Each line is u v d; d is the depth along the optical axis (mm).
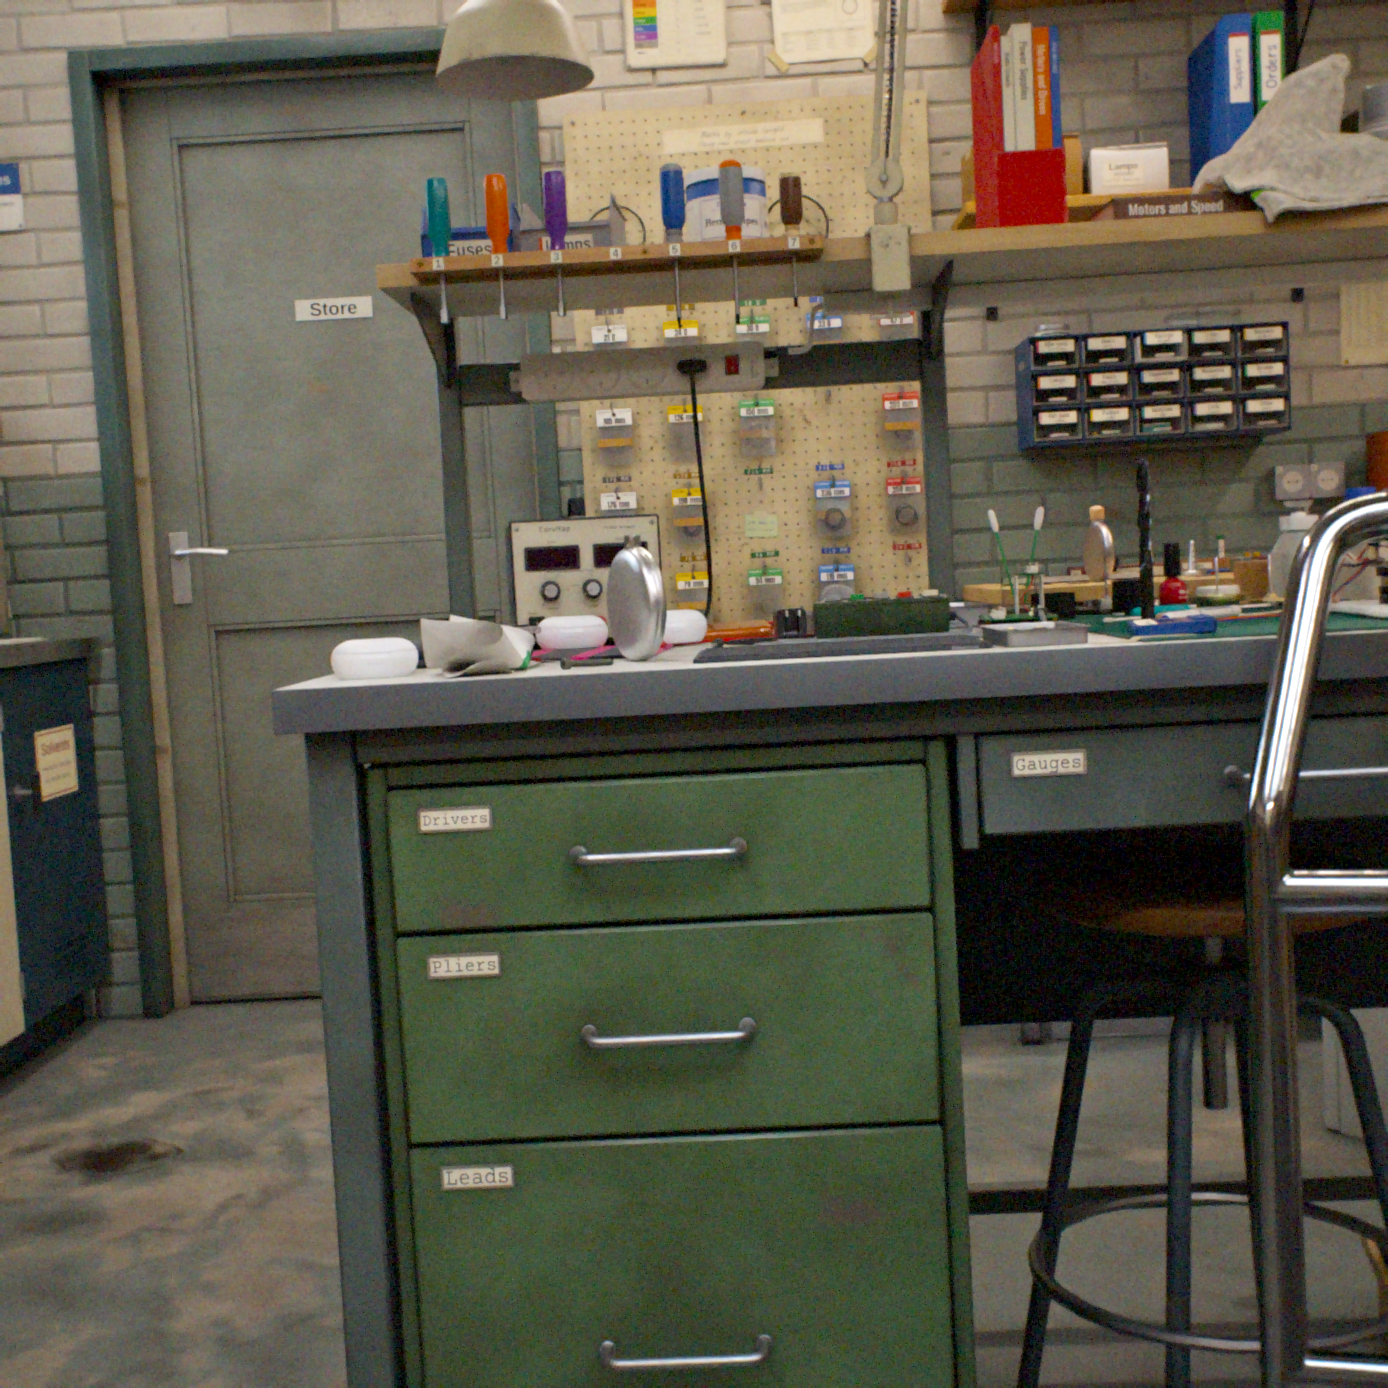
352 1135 1411
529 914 1392
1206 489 3708
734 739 1385
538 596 1809
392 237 3814
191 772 3899
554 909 1391
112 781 3821
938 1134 1395
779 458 3701
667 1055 1396
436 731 1391
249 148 3810
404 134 3798
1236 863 1762
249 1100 3177
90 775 3762
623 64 3678
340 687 1356
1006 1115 2858
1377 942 2063
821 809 1379
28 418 3766
